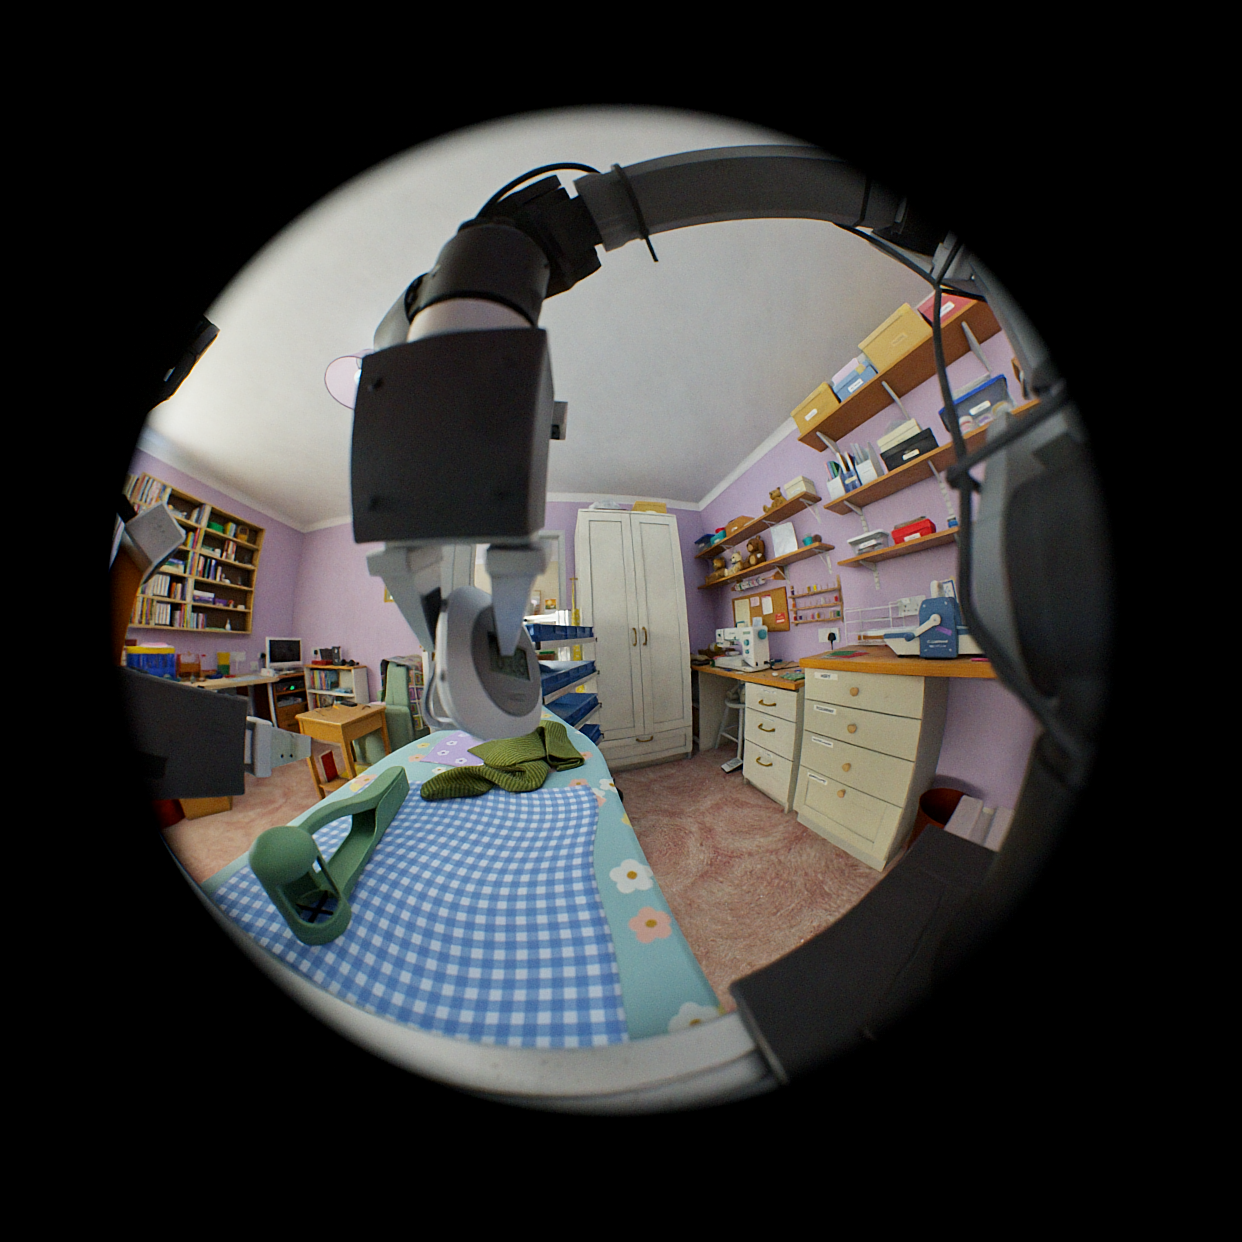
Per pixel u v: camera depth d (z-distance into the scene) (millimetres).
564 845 142
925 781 407
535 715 141
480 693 100
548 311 615
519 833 152
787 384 943
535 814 180
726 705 1806
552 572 4178
